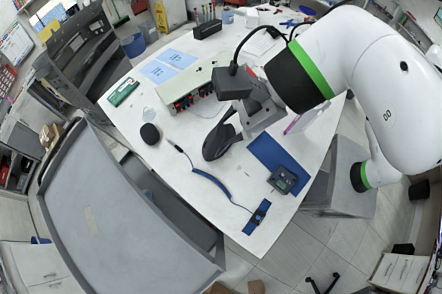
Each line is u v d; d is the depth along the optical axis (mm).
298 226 1024
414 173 51
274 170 353
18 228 549
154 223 314
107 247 285
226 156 376
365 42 71
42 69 399
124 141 1266
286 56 161
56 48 407
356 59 89
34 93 691
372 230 938
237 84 168
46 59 387
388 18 667
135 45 1526
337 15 92
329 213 830
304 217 1046
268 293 842
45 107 960
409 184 1050
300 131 399
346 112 1384
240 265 939
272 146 382
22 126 718
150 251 291
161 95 367
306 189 346
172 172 363
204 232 611
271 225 321
